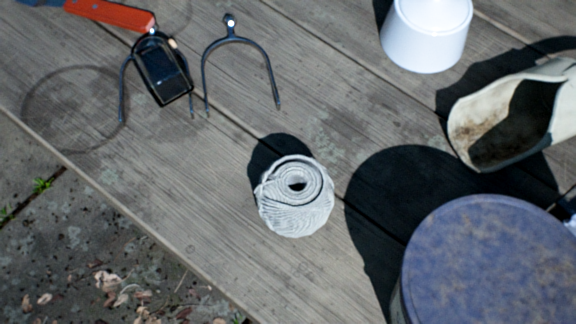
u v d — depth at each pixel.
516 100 0.662
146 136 0.641
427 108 0.675
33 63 0.679
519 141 0.647
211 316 1.330
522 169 0.644
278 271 0.578
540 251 0.469
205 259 0.582
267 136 0.645
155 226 0.595
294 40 0.704
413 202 0.615
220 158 0.632
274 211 0.542
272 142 0.642
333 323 0.557
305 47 0.700
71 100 0.658
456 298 0.450
